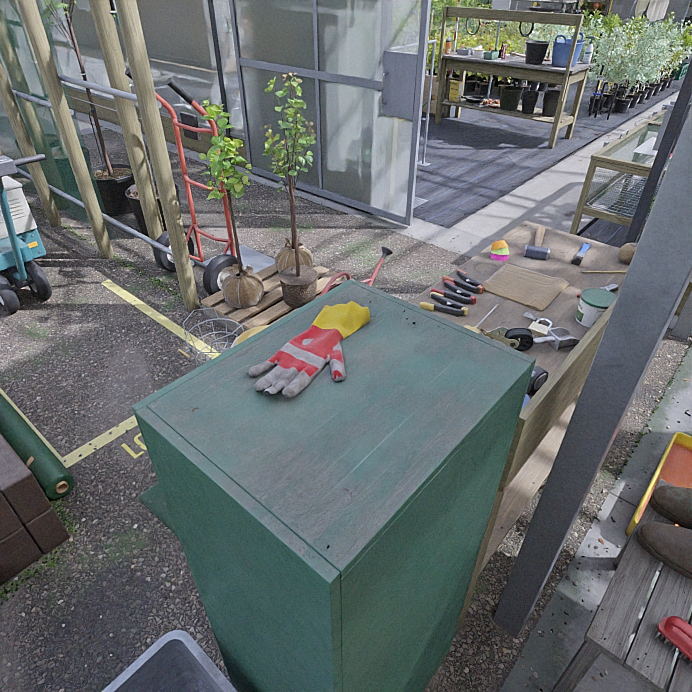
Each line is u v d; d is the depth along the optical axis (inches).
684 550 53.37
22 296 132.11
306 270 119.43
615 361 38.94
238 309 127.30
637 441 92.51
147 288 135.31
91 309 127.27
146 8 208.85
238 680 51.91
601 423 42.34
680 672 47.27
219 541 30.86
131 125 120.92
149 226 136.44
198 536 33.96
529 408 40.70
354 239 158.70
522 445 43.01
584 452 44.88
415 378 32.30
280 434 28.52
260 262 146.13
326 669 28.26
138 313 125.86
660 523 56.51
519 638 65.99
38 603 69.53
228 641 45.12
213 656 64.28
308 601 24.79
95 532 78.09
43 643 65.49
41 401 101.02
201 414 29.76
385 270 143.08
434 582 38.38
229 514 26.84
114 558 74.73
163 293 133.31
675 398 101.77
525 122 269.52
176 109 243.72
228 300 117.68
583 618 67.98
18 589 70.91
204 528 31.85
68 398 101.70
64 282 137.77
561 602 69.66
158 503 81.91
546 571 55.78
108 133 253.07
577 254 79.04
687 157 29.95
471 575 50.91
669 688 46.26
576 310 67.52
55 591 70.85
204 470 26.52
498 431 34.10
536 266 77.07
